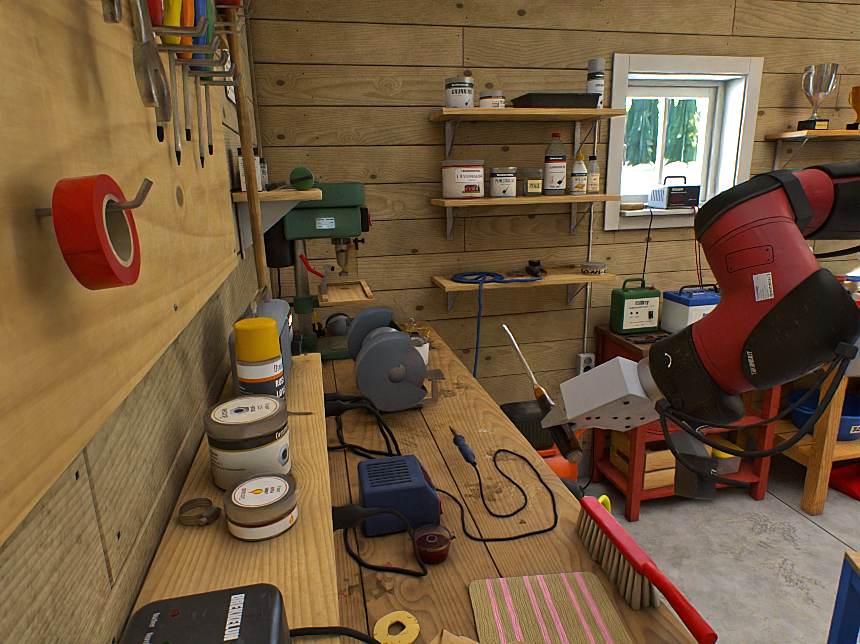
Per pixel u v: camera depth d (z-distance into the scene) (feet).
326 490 2.020
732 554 7.049
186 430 2.230
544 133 7.347
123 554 1.473
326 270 5.565
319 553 1.680
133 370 1.375
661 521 7.749
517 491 3.371
